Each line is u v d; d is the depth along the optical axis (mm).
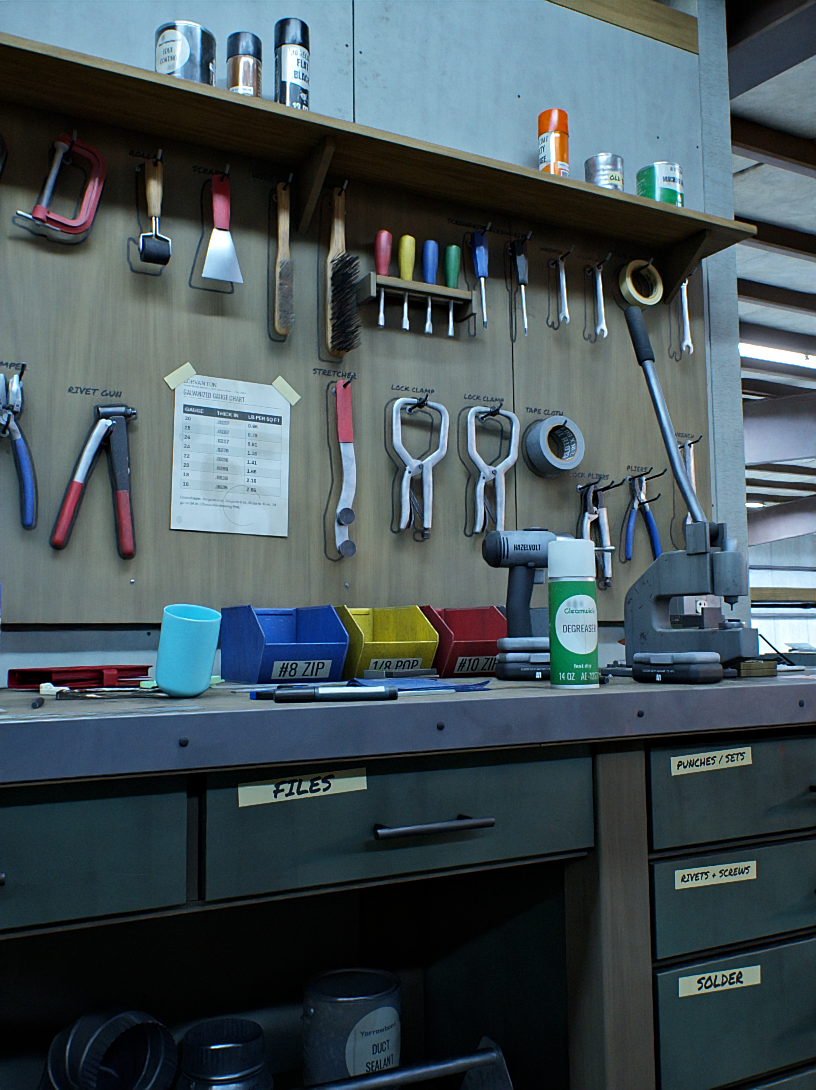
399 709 1097
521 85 2246
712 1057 1340
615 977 1266
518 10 2260
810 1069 1432
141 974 1694
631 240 2301
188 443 1774
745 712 1344
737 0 2777
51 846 969
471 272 2097
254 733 1016
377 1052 1545
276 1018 1798
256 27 1945
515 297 2145
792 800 1452
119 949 1680
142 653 1740
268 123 1758
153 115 1726
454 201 2083
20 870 954
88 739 939
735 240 2309
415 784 1162
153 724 969
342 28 2037
